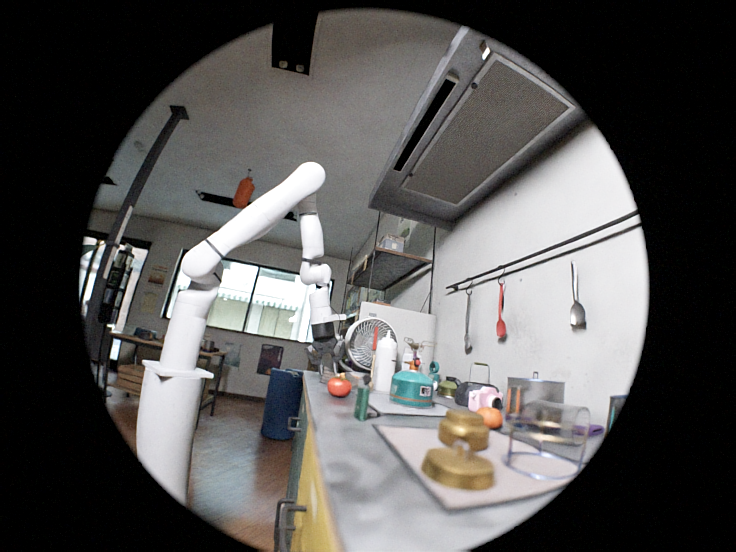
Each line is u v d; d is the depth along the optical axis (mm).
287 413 2295
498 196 929
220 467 1510
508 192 875
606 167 504
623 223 459
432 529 139
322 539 203
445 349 1084
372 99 1455
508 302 787
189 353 595
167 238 3620
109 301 2166
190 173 2406
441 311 1181
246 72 1319
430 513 159
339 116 1612
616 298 461
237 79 1368
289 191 712
